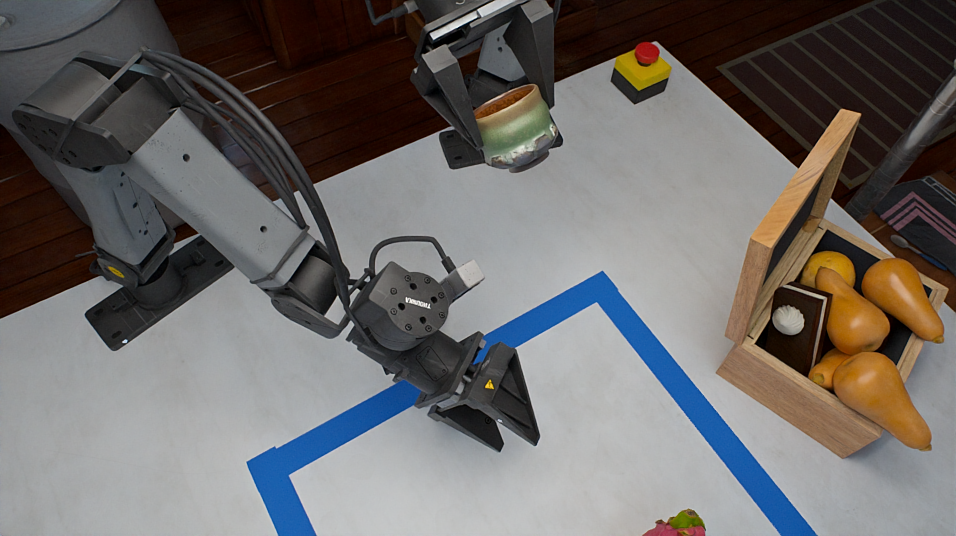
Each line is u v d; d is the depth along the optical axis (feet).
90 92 1.739
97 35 4.695
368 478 2.473
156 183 1.739
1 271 6.164
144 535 2.336
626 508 2.441
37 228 6.446
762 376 2.549
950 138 7.513
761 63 8.090
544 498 2.452
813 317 2.439
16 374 2.651
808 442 2.597
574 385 2.702
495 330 2.828
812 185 2.232
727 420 2.638
